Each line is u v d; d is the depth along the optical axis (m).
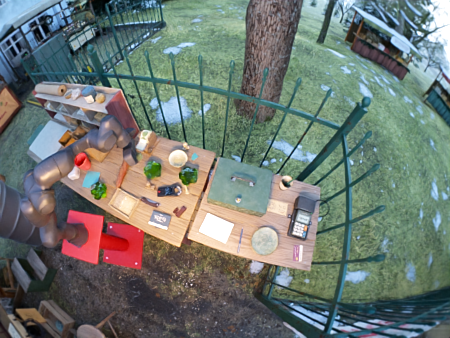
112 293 1.311
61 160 0.563
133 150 0.914
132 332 1.091
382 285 1.024
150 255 1.554
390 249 1.241
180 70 2.996
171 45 3.811
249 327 1.127
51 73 1.513
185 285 1.396
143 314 1.216
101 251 1.549
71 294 1.234
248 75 1.980
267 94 2.031
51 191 0.538
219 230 0.833
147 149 1.125
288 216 0.852
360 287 1.125
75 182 1.060
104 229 1.682
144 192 1.023
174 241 0.870
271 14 1.228
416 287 0.762
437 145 1.993
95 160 1.152
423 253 0.988
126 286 1.367
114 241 1.321
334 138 0.964
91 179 1.062
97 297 1.266
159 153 1.165
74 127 1.345
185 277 1.439
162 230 0.903
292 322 0.574
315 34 6.180
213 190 0.862
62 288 1.253
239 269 1.463
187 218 0.937
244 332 1.101
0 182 1.070
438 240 0.973
